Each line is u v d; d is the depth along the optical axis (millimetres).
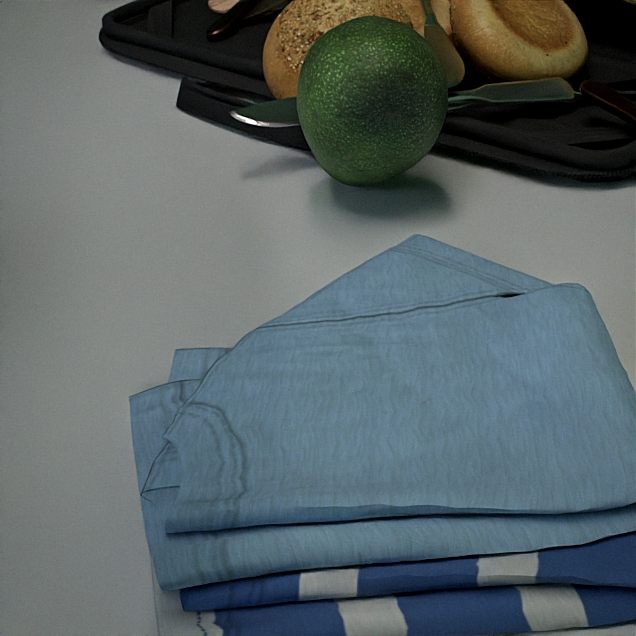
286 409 437
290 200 599
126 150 656
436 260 534
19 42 796
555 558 376
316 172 622
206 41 756
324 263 550
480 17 641
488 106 632
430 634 365
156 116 689
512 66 637
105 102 709
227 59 706
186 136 666
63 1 855
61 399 480
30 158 656
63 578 400
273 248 563
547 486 388
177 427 437
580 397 416
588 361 431
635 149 581
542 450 405
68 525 421
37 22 824
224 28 751
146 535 398
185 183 621
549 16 662
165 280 546
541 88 635
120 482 437
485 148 611
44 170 643
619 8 758
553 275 529
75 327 520
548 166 591
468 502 383
